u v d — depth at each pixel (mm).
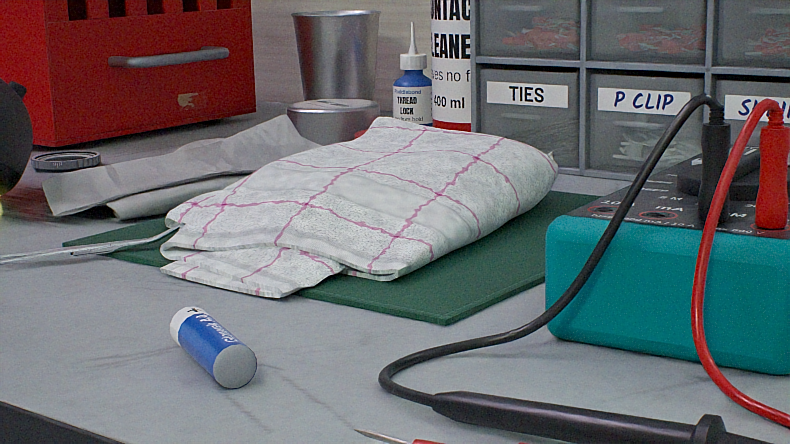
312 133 829
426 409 359
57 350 421
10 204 671
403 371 392
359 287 481
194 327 399
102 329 444
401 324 441
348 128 827
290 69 1091
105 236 578
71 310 468
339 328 438
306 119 827
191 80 921
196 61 884
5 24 835
